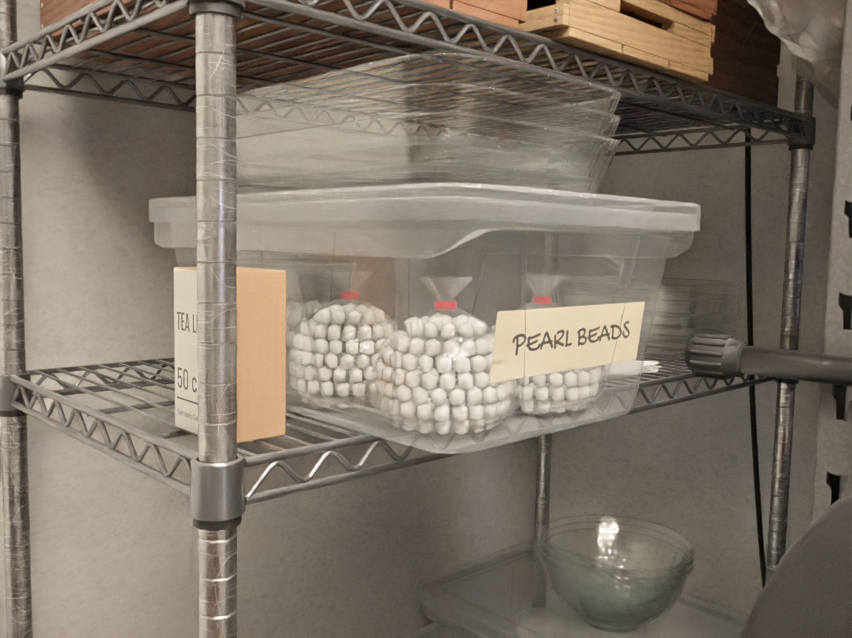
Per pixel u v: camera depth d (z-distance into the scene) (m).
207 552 0.517
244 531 1.159
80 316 0.952
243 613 1.169
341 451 1.295
